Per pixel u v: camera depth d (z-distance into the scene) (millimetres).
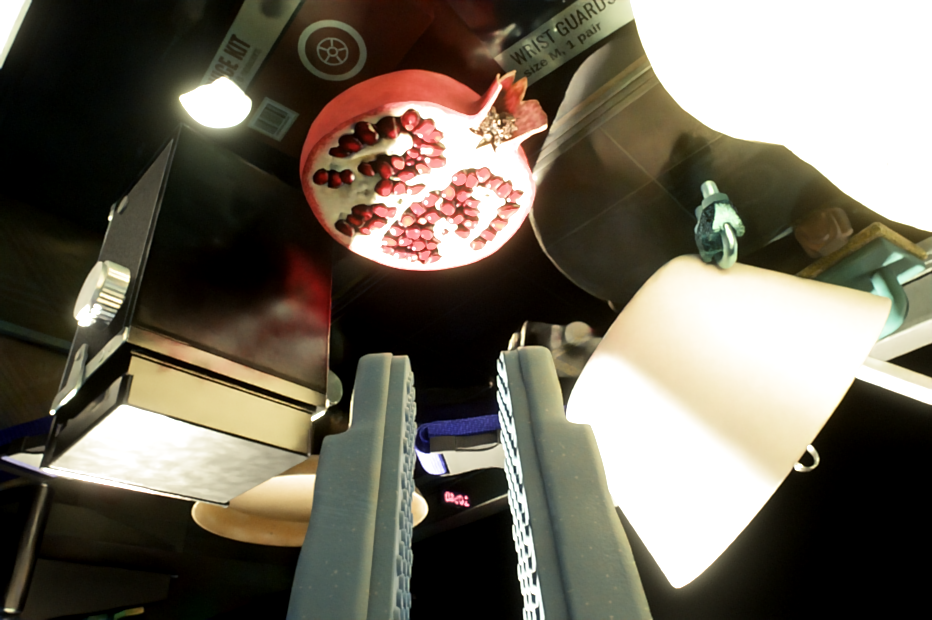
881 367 378
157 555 843
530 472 103
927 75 163
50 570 808
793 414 275
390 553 90
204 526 660
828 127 198
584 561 87
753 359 294
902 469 4111
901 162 188
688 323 318
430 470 587
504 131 243
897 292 392
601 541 91
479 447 552
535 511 96
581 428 111
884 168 193
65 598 806
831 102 189
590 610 81
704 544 296
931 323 506
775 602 6593
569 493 98
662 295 333
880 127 181
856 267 401
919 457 3934
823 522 5109
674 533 312
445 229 282
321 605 83
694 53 248
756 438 280
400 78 235
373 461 105
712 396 297
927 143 178
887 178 197
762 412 282
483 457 566
